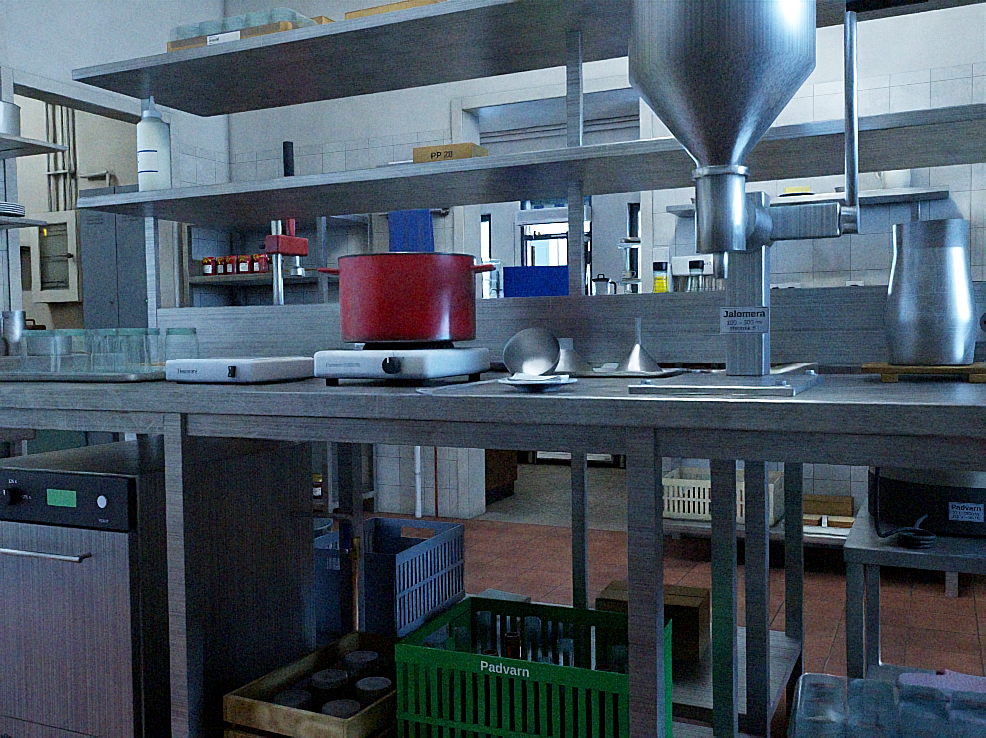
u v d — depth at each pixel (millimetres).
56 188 6017
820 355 1732
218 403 1526
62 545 1751
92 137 5864
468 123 4815
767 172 1870
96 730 1732
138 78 2220
